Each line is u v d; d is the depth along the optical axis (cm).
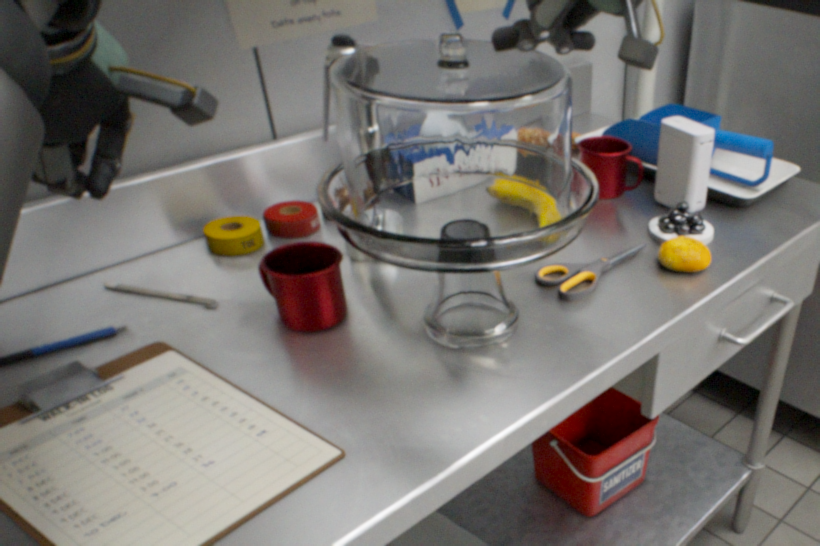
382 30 118.3
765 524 190.5
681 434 180.5
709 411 225.3
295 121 113.4
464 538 130.7
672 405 226.5
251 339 88.3
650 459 172.8
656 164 135.5
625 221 120.0
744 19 164.0
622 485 159.7
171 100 51.7
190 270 99.7
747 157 140.1
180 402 77.8
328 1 109.1
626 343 92.5
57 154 51.9
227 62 102.2
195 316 91.3
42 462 69.9
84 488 67.7
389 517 68.8
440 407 80.6
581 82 155.7
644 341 93.6
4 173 35.0
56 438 72.5
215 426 75.3
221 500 67.6
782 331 149.8
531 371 86.7
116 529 64.3
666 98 186.4
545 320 95.5
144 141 98.3
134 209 98.4
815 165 169.5
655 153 133.4
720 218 123.1
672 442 178.0
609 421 168.8
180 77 98.5
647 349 95.0
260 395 80.3
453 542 130.3
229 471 70.5
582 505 155.7
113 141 57.1
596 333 93.9
